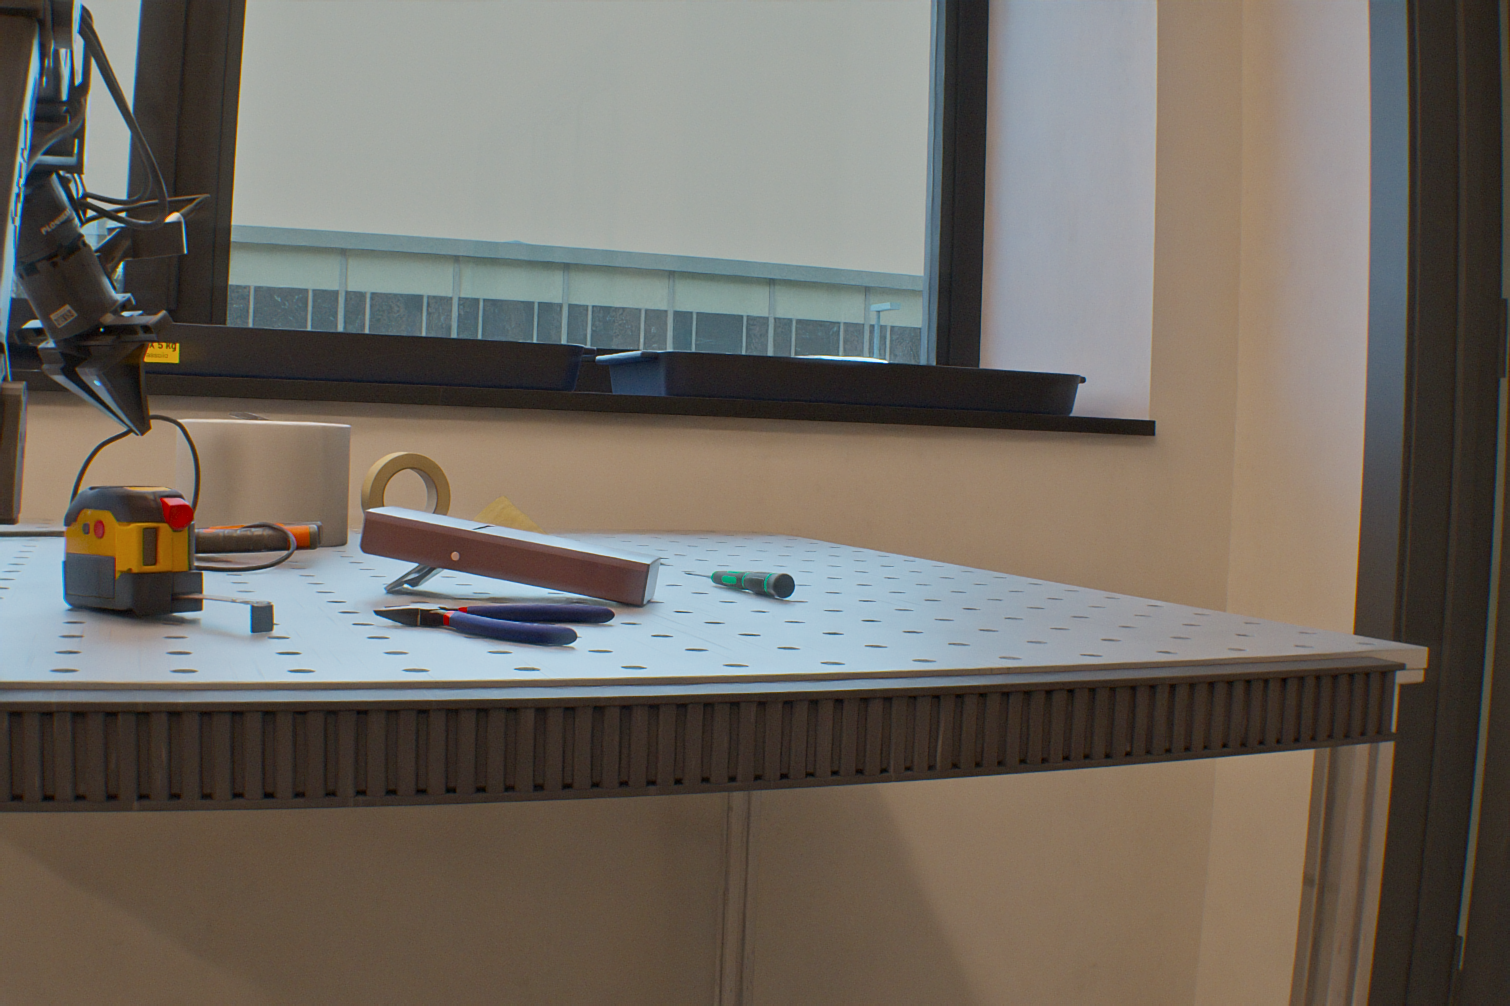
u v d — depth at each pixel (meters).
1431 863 1.810
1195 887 2.107
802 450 1.862
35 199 0.996
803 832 1.882
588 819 1.782
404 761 0.624
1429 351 1.785
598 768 0.658
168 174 1.985
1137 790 2.061
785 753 0.690
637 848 1.805
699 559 1.354
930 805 1.945
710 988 1.846
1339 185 1.905
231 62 2.034
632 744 0.660
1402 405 1.784
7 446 0.621
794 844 1.878
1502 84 2.281
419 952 1.715
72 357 1.071
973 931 1.977
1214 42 2.065
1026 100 2.340
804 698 0.688
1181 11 2.043
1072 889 2.030
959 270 2.440
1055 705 0.738
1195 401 2.070
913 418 1.896
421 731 0.629
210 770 0.598
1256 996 1.996
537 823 1.760
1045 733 0.740
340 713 0.614
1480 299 1.817
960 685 0.718
